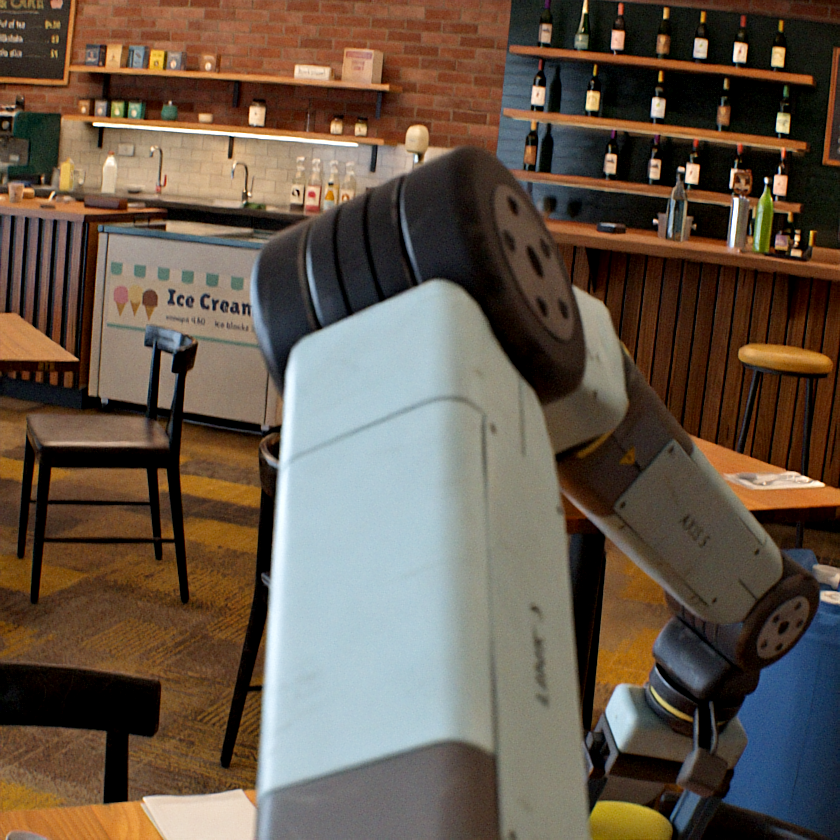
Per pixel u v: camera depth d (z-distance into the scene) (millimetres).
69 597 4152
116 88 9214
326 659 469
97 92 9263
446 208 568
